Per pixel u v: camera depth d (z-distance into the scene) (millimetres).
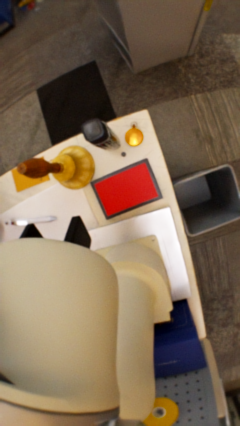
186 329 285
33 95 1110
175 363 281
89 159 312
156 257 317
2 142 1228
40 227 366
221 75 946
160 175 315
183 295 361
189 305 378
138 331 172
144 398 103
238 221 1199
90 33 938
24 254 57
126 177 310
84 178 316
